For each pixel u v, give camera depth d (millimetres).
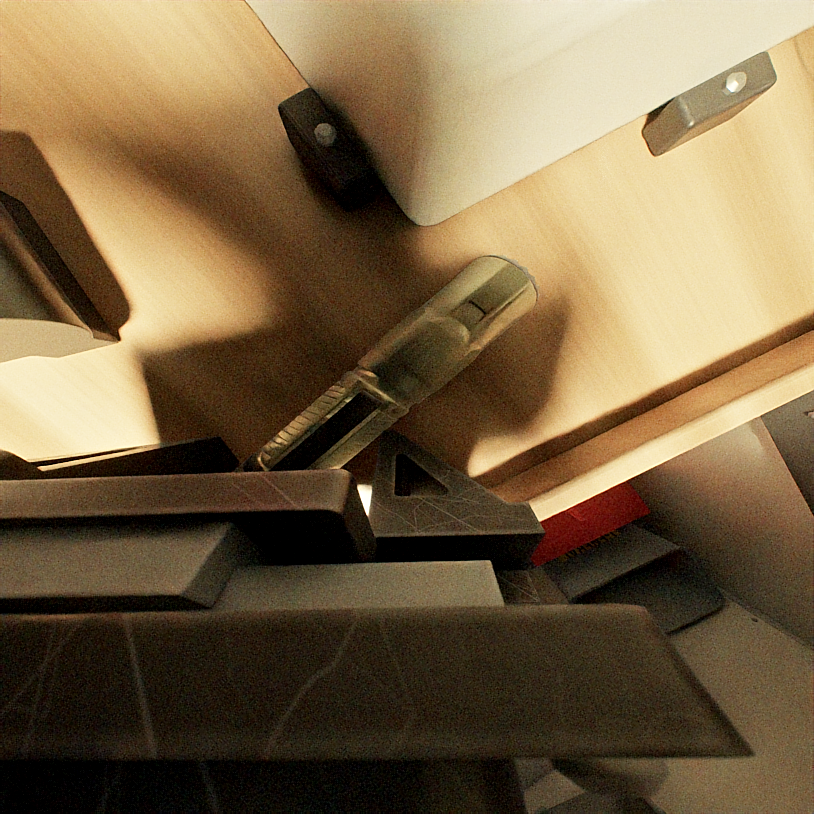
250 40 76
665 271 98
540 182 89
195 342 92
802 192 96
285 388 97
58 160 79
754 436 308
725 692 509
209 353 93
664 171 91
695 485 450
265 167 83
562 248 94
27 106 76
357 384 74
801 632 511
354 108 66
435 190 69
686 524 562
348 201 81
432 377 75
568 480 90
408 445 76
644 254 97
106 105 77
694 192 93
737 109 82
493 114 53
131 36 74
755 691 494
